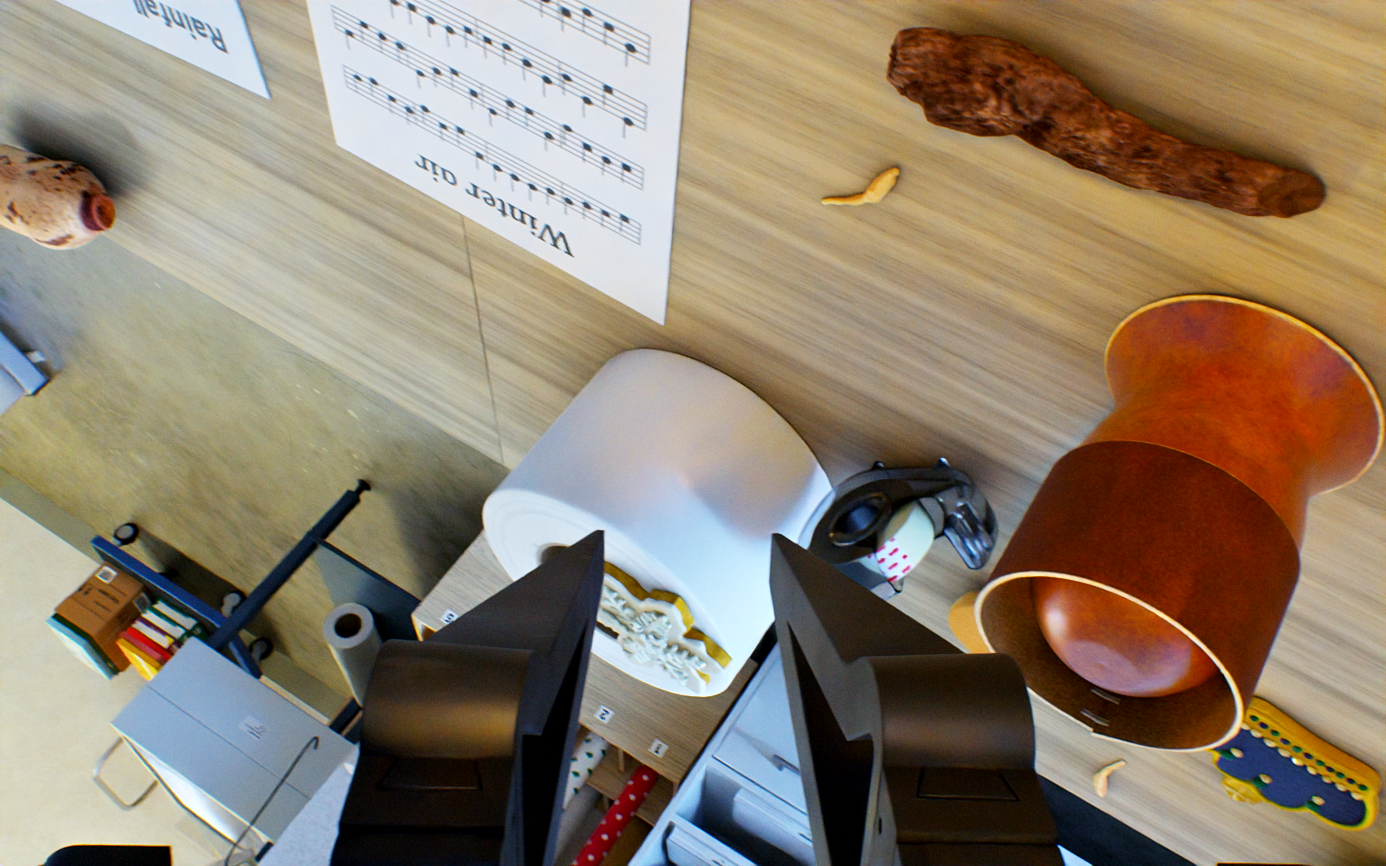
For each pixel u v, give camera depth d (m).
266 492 4.353
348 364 0.940
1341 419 0.468
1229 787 0.684
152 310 3.757
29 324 4.491
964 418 0.605
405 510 3.766
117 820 5.444
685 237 0.625
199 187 0.872
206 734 3.324
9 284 4.306
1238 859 0.745
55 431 5.302
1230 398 0.462
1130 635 0.429
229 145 0.809
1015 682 0.175
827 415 0.663
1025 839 0.161
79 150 0.936
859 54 0.490
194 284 0.992
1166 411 0.460
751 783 2.735
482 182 0.684
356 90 0.688
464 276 0.764
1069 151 0.442
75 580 6.044
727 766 2.764
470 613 0.203
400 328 0.855
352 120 0.711
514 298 0.750
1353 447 0.477
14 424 5.596
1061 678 0.485
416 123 0.679
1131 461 0.442
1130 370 0.500
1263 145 0.426
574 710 0.220
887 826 0.167
